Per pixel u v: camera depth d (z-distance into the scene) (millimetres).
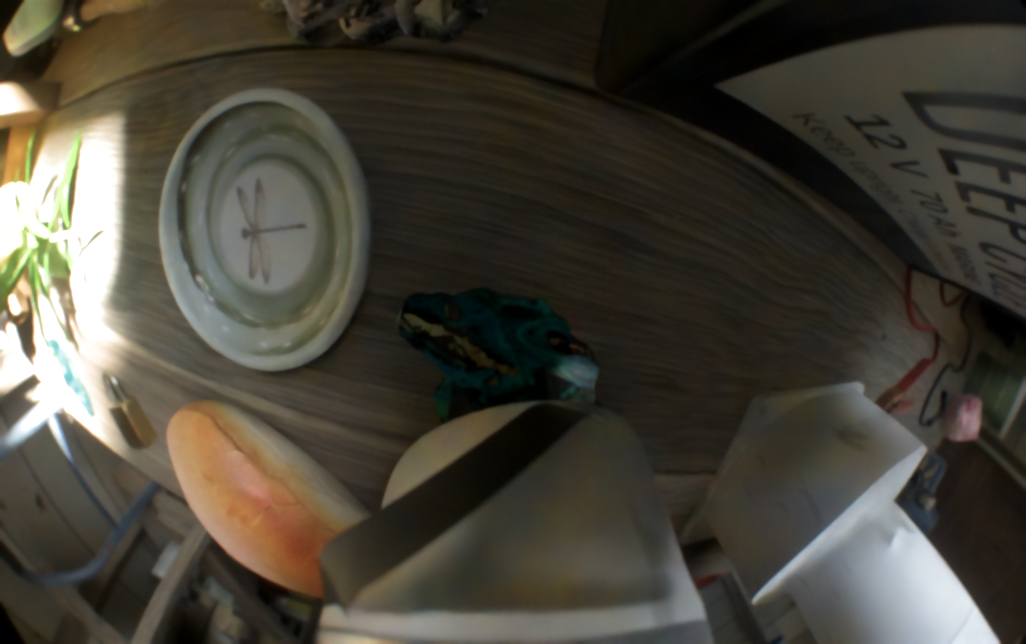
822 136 56
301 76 82
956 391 239
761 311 130
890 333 149
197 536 375
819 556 93
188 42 61
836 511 90
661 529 52
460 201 105
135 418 115
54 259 63
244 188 87
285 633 657
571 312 123
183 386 121
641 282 121
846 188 81
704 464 163
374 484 149
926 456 278
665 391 140
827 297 131
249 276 98
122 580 254
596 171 105
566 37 87
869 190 68
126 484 338
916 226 65
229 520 88
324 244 97
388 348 122
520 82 92
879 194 66
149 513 356
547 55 89
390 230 107
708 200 110
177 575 274
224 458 93
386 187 101
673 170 106
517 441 63
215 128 68
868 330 144
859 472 94
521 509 52
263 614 545
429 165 100
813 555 95
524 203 107
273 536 96
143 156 76
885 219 83
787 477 122
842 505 89
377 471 145
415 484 66
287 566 98
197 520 406
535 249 113
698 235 115
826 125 50
